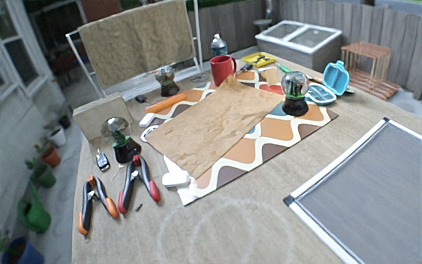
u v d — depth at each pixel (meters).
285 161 0.446
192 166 0.453
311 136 0.504
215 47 0.819
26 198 1.149
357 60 2.611
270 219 0.334
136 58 0.864
